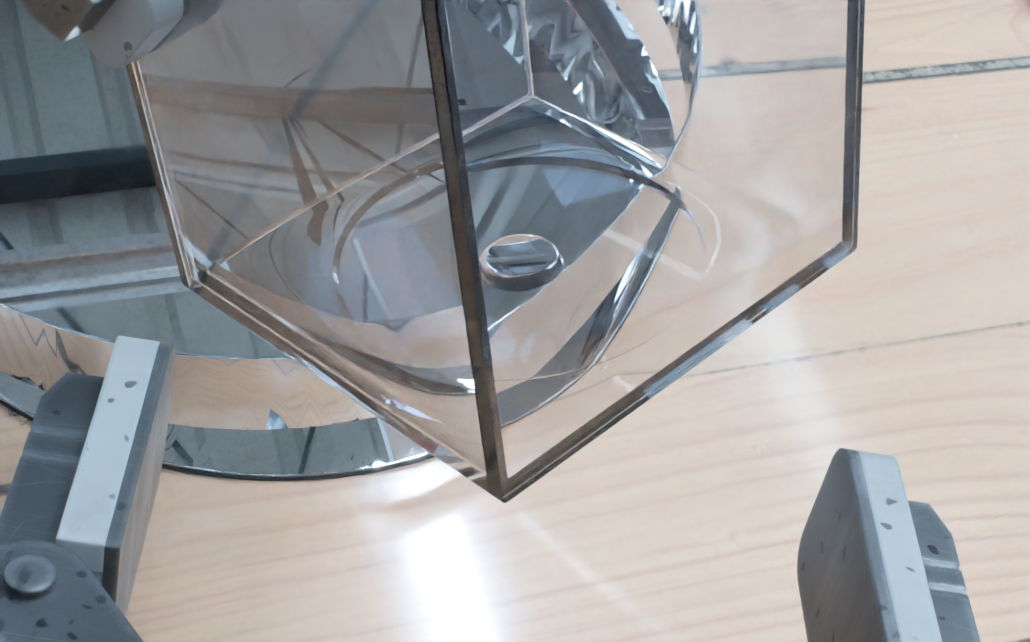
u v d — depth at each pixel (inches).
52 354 15.08
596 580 16.36
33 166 17.53
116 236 17.27
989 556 17.44
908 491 17.68
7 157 17.52
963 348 18.88
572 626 16.04
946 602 8.25
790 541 17.05
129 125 18.07
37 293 16.71
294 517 16.07
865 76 20.93
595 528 16.67
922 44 21.46
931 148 20.48
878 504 8.46
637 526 16.78
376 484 16.44
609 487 16.96
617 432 17.34
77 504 7.42
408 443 16.65
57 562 7.09
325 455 16.38
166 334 16.76
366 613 15.68
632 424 17.43
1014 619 17.09
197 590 15.47
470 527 16.39
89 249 17.12
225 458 16.15
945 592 8.30
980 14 22.00
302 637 15.43
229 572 15.63
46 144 17.71
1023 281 19.61
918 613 7.92
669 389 17.76
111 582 7.40
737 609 16.50
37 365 15.30
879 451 17.88
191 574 15.54
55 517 7.55
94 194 17.49
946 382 18.57
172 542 15.67
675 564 16.63
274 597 15.58
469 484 16.65
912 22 21.65
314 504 16.19
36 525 7.49
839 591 8.50
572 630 16.02
